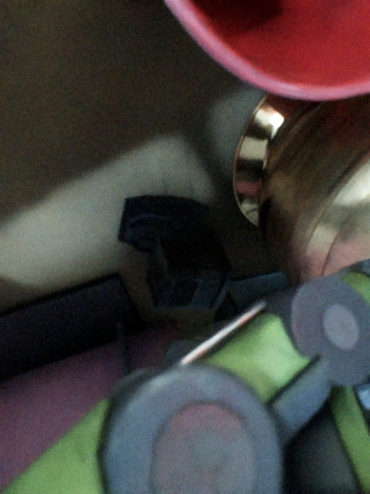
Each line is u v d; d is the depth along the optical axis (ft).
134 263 0.803
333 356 0.175
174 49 0.534
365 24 0.337
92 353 0.878
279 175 0.529
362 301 0.196
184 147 0.644
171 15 0.503
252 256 0.900
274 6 0.428
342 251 0.465
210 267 0.575
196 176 0.692
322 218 0.464
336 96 0.291
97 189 0.652
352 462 0.165
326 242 0.472
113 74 0.534
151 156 0.638
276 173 0.538
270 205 0.553
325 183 0.454
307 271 0.524
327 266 0.492
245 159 0.677
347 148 0.437
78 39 0.492
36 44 0.482
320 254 0.487
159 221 0.710
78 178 0.628
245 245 0.865
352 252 0.460
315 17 0.379
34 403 0.805
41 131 0.559
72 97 0.539
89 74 0.525
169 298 0.576
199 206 0.728
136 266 0.811
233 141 0.664
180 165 0.666
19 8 0.453
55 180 0.619
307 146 0.487
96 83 0.535
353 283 0.217
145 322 0.961
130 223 0.701
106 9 0.478
